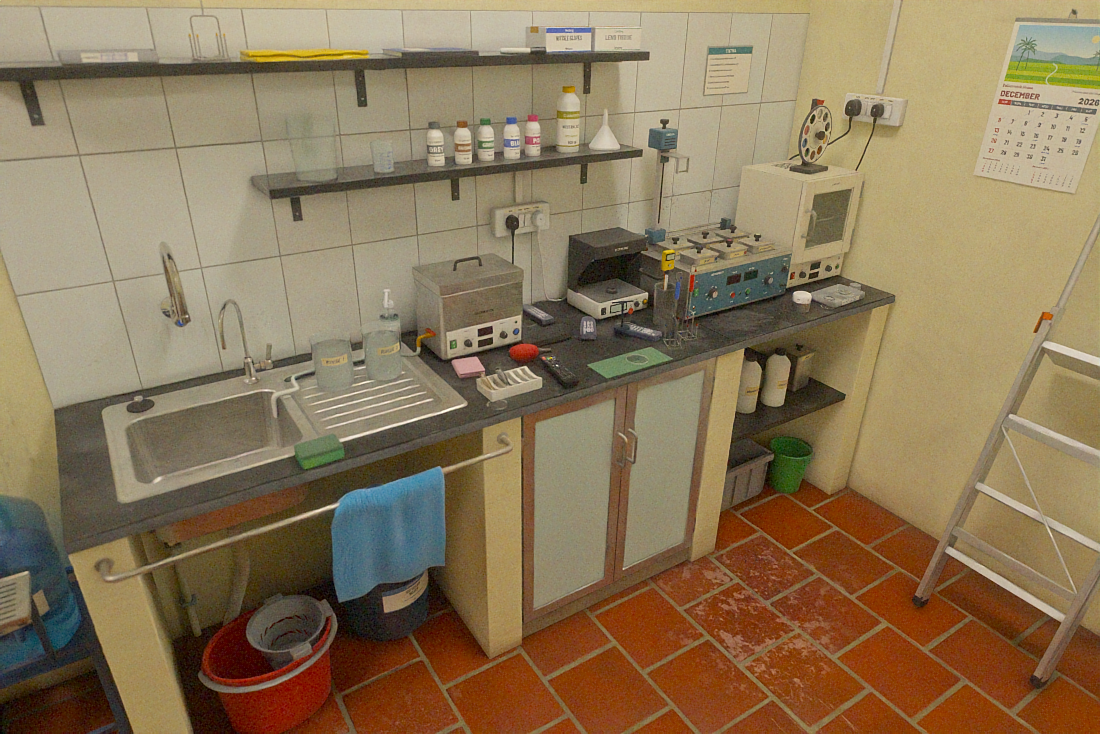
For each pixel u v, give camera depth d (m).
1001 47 2.166
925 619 2.378
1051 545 2.384
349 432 1.733
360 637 2.278
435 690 2.106
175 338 1.907
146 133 1.694
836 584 2.517
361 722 2.010
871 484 2.931
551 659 2.212
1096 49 1.968
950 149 2.361
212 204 1.829
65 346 1.775
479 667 2.182
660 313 2.322
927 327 2.571
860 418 2.863
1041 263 2.212
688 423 2.296
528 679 2.145
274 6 1.741
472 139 2.141
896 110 2.442
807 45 2.712
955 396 2.543
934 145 2.401
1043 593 2.443
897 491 2.835
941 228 2.446
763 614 2.388
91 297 1.764
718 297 2.393
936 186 2.427
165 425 1.817
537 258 2.434
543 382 1.980
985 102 2.239
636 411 2.140
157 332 1.877
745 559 2.624
